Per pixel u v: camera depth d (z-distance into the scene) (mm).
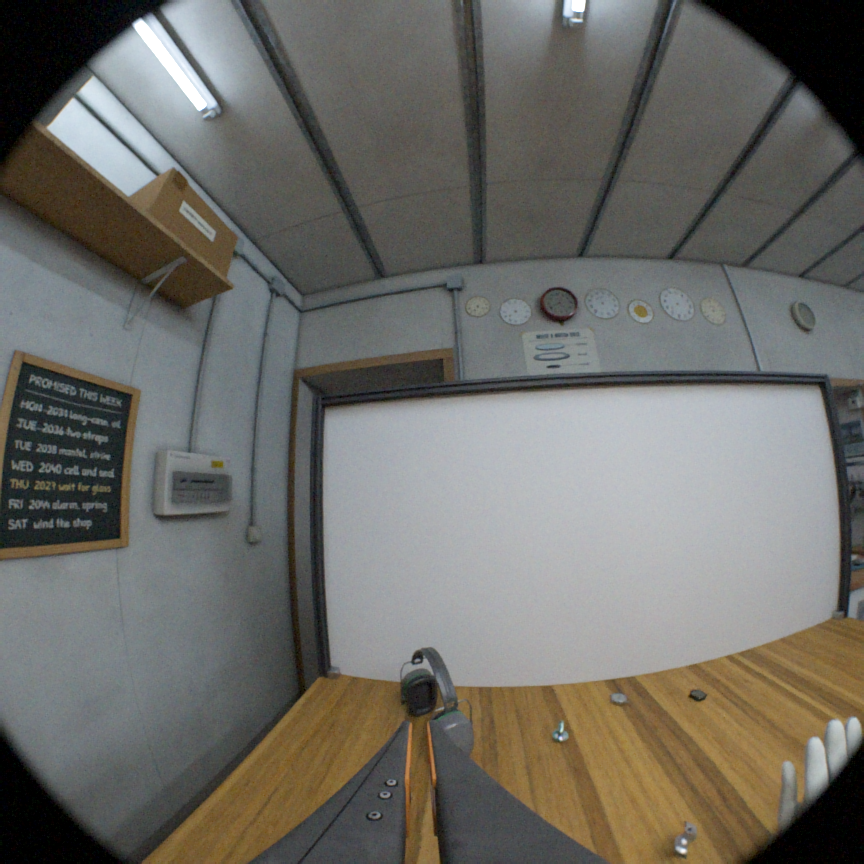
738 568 580
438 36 487
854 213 591
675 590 608
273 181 957
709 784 237
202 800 602
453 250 1493
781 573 546
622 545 652
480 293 1572
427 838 258
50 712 308
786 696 325
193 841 181
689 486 641
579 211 1177
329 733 481
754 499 598
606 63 505
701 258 1333
